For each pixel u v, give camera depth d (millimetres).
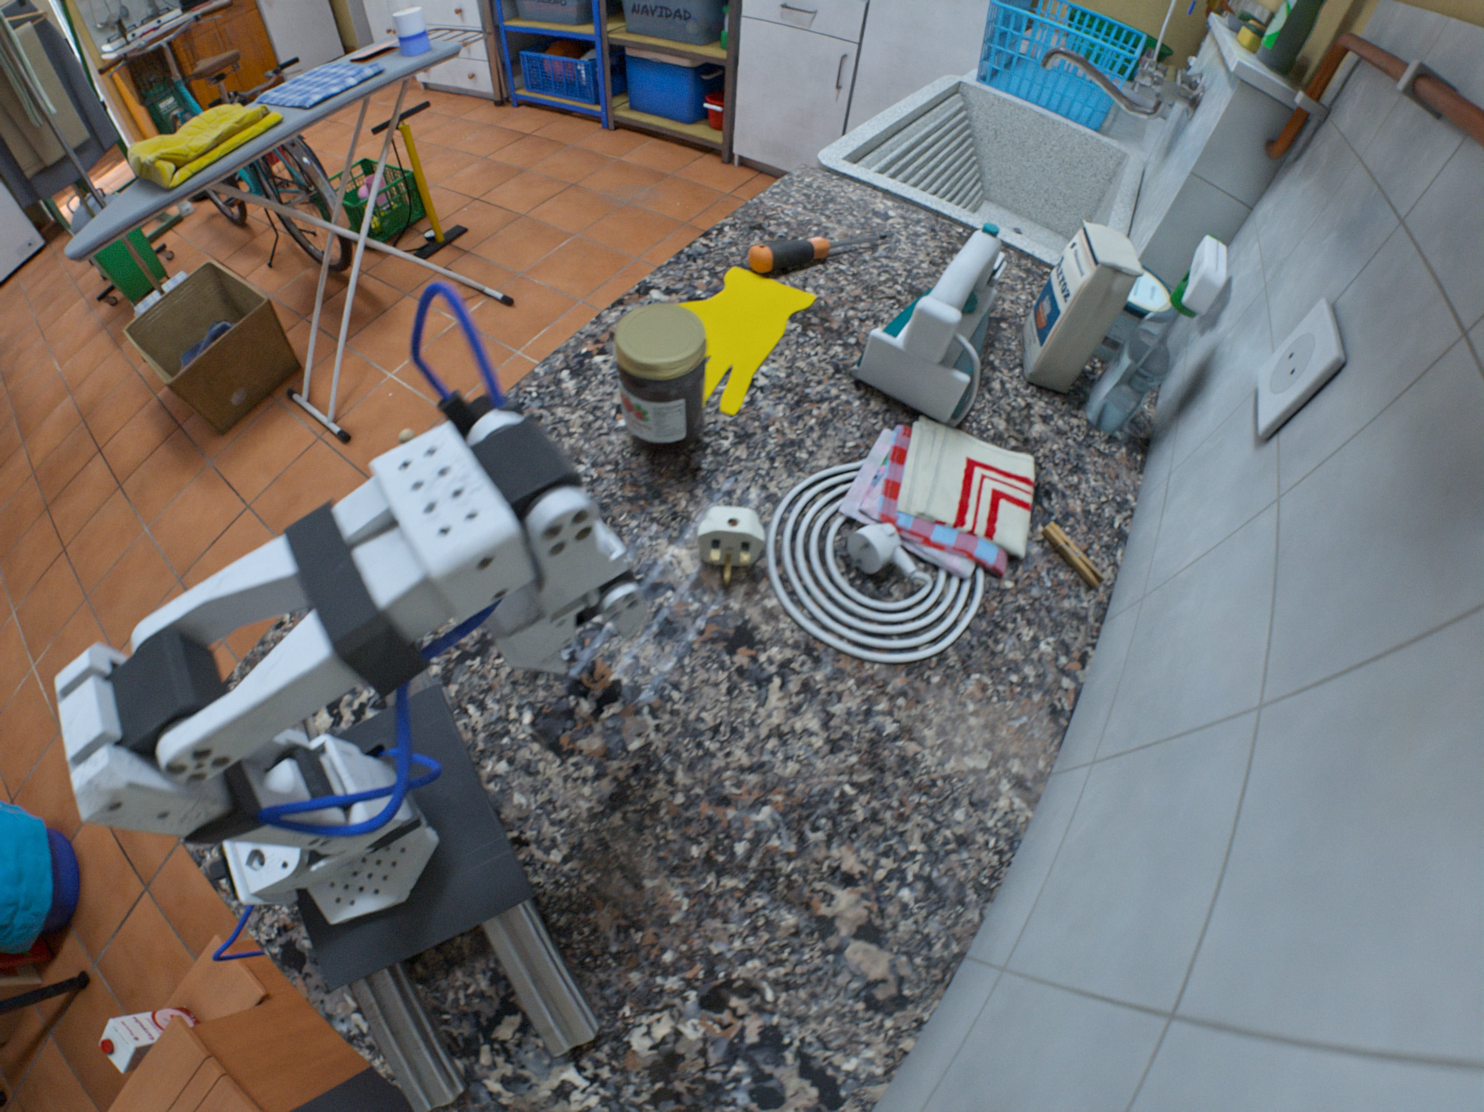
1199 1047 135
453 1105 280
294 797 200
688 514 501
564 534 182
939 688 437
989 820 389
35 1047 687
